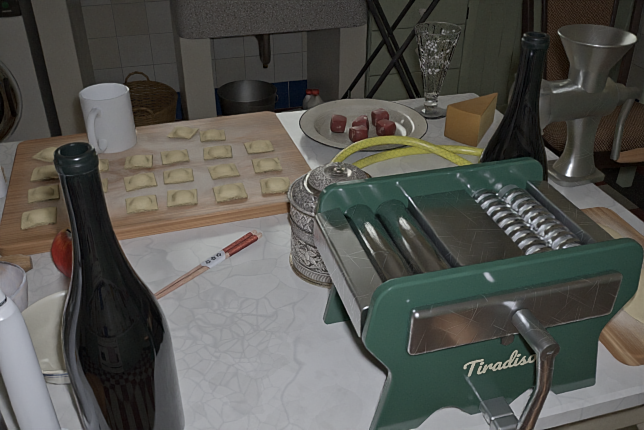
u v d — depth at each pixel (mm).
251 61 3181
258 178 974
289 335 706
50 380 613
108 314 473
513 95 699
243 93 2984
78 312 474
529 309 530
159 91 2981
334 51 2736
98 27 2901
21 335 470
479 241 586
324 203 631
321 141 1086
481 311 515
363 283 537
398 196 651
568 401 625
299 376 654
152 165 1010
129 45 2980
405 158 1076
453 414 612
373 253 575
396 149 1072
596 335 596
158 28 2976
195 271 799
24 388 488
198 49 2498
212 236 873
